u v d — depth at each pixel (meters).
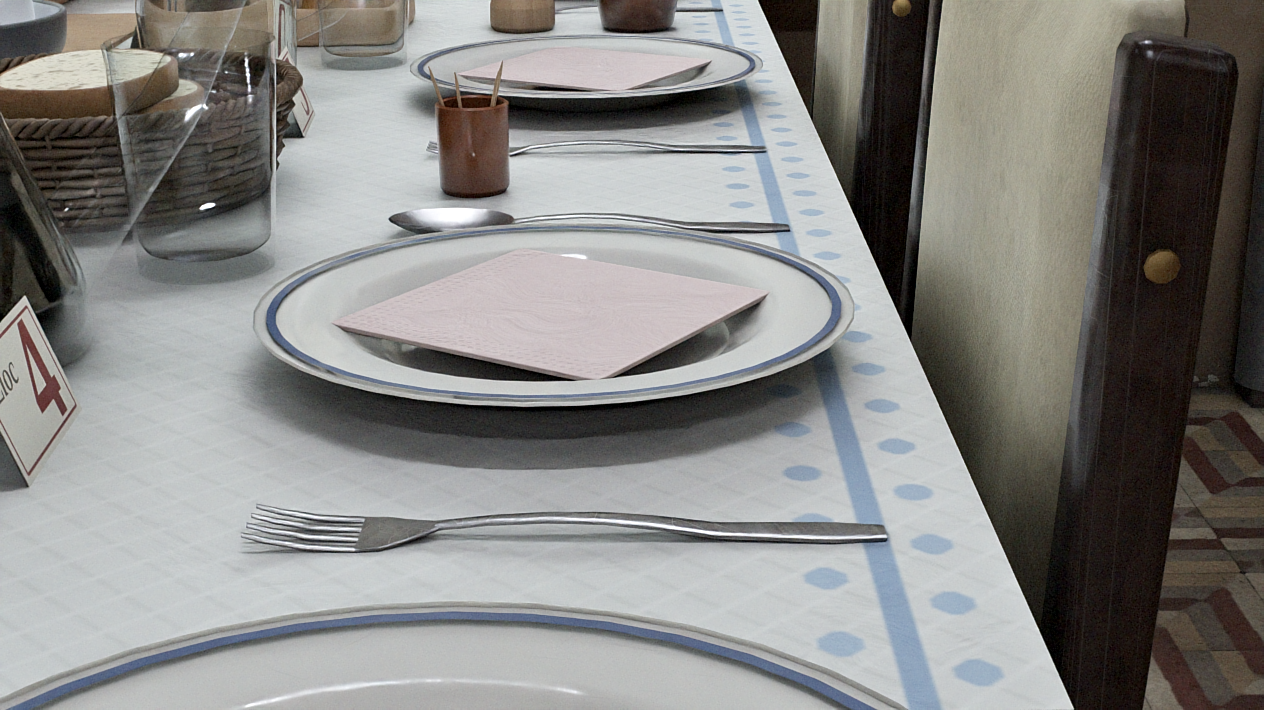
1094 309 0.579
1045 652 0.509
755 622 0.527
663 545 0.577
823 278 0.773
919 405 0.692
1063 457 0.607
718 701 0.394
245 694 0.399
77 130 0.895
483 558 0.569
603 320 0.730
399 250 0.825
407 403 0.698
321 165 1.074
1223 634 2.123
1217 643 2.103
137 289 0.841
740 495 0.613
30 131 0.893
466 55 1.307
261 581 0.554
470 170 0.990
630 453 0.649
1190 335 0.577
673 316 0.734
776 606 0.537
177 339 0.773
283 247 0.907
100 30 1.529
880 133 1.107
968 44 0.784
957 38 0.802
